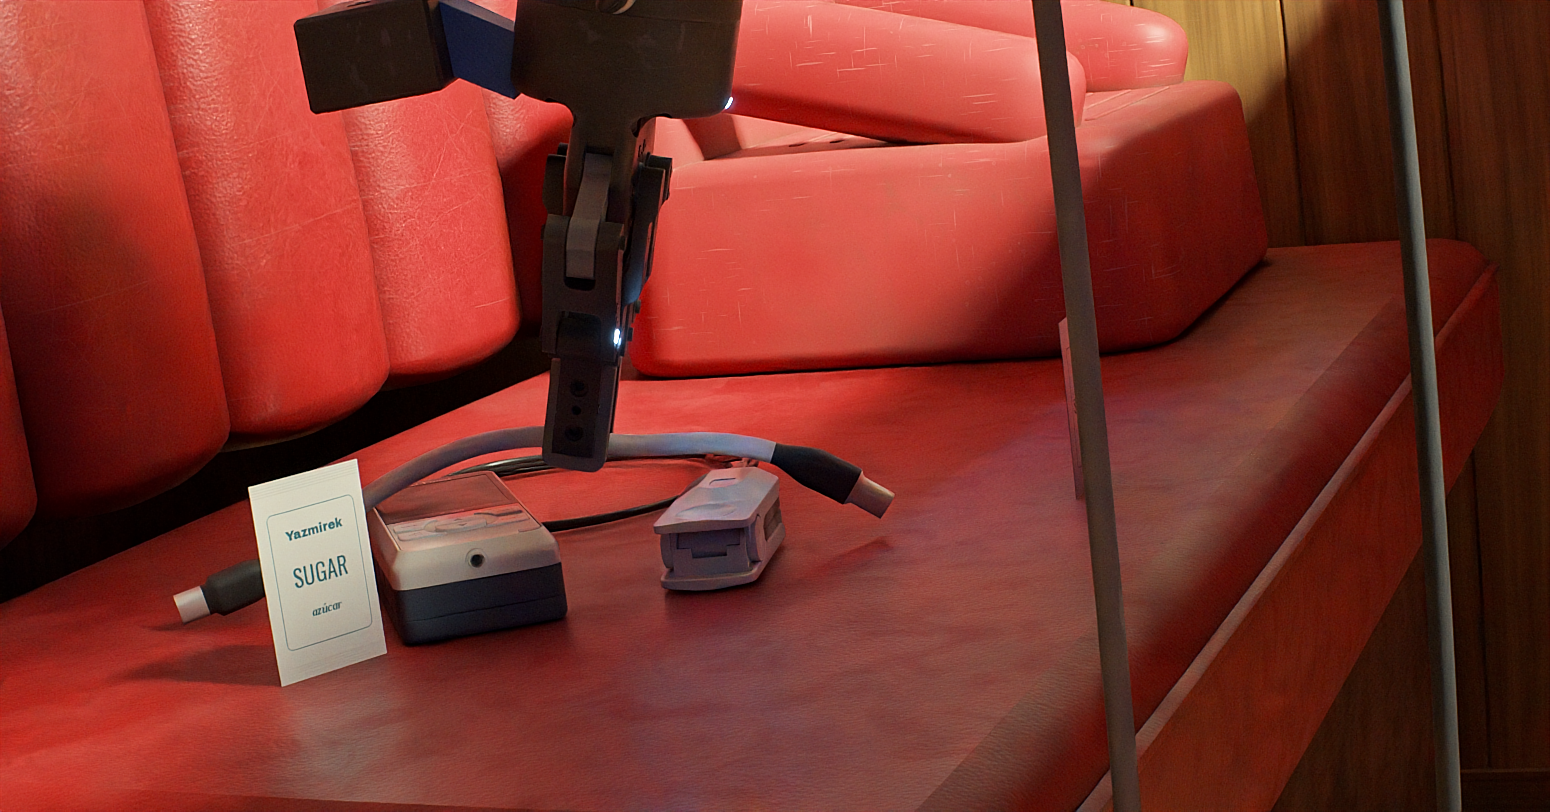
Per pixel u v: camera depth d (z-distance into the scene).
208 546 0.980
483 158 1.301
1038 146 1.156
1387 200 1.499
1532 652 1.516
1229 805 0.743
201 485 1.246
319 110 0.813
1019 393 1.092
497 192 1.312
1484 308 1.333
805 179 1.199
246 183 1.116
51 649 0.839
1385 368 1.087
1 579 1.101
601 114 0.803
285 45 1.147
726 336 1.223
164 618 0.866
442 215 1.258
